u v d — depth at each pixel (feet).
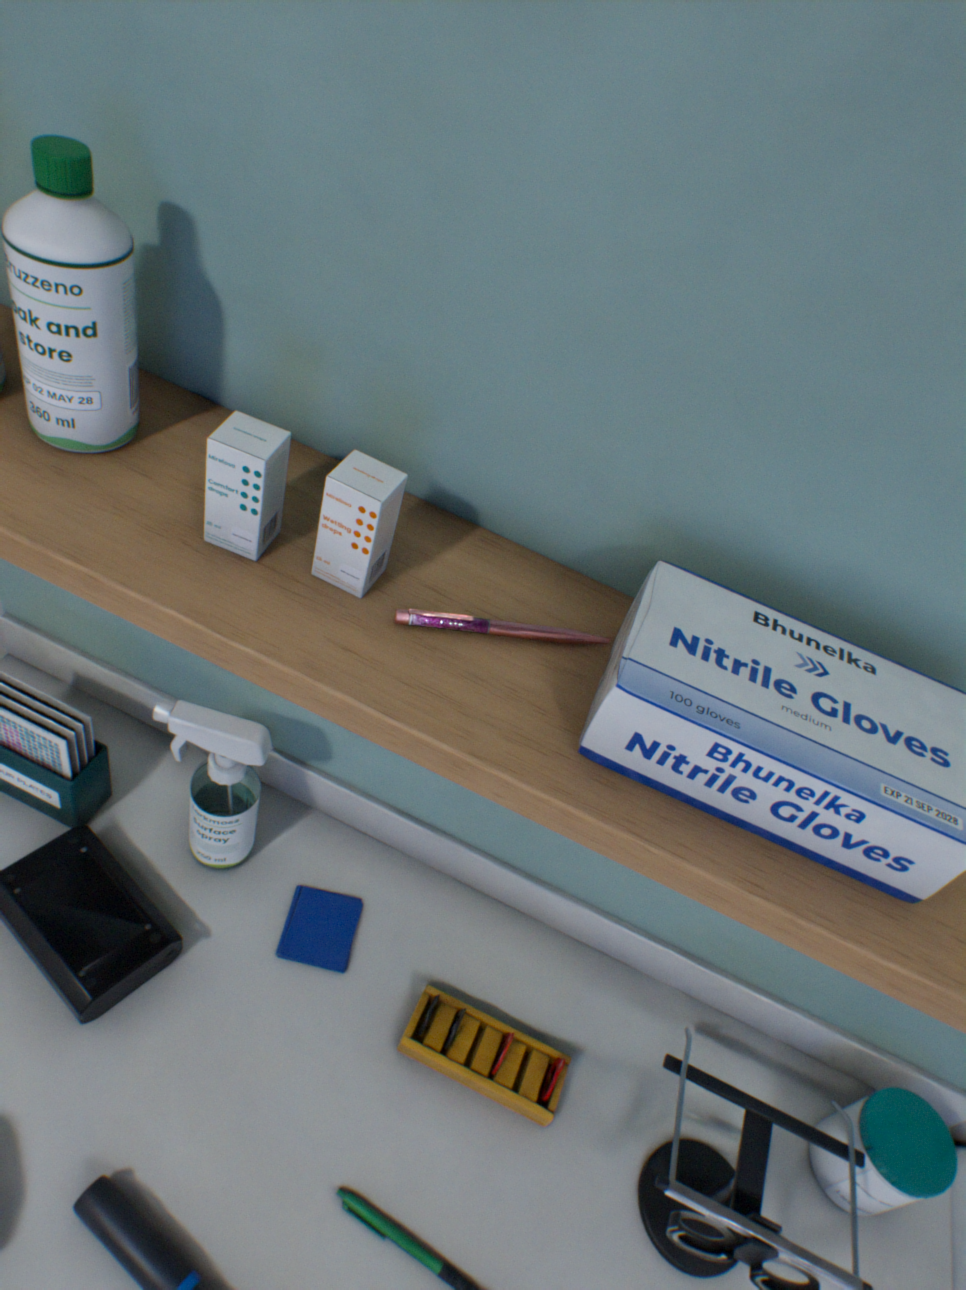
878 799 1.505
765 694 1.608
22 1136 2.257
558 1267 2.367
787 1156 2.716
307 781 2.998
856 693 1.676
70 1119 2.307
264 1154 2.366
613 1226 2.466
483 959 2.889
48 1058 2.386
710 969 2.854
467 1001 2.783
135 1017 2.507
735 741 1.520
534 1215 2.434
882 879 1.623
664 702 1.528
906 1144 2.497
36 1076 2.351
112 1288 2.106
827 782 1.510
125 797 2.943
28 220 1.558
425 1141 2.487
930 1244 2.653
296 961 2.726
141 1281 2.072
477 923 2.968
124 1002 2.526
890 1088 2.597
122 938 2.496
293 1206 2.305
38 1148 2.249
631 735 1.594
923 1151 2.497
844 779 1.516
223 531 1.770
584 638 1.863
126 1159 2.281
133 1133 2.322
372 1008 2.694
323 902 2.857
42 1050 2.394
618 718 1.578
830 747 1.559
